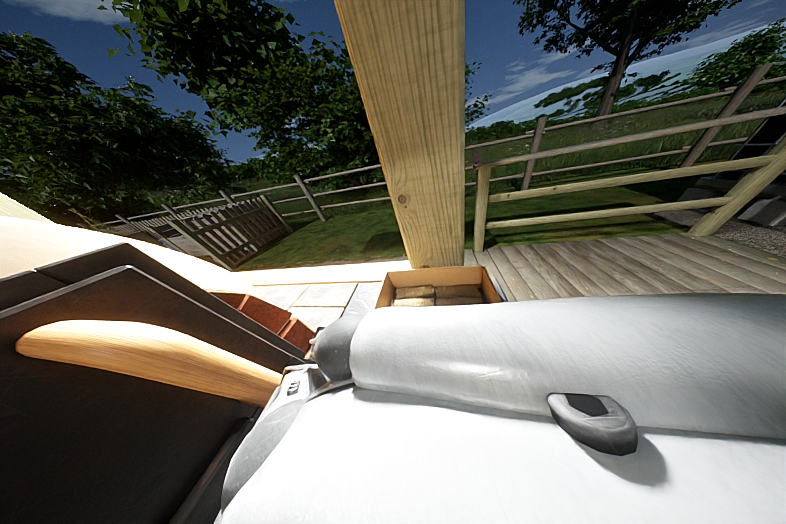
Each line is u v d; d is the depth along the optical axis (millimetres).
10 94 3748
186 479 107
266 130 4700
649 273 1194
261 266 2546
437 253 295
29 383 70
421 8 131
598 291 1149
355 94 3976
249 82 11671
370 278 391
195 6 8749
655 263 1257
